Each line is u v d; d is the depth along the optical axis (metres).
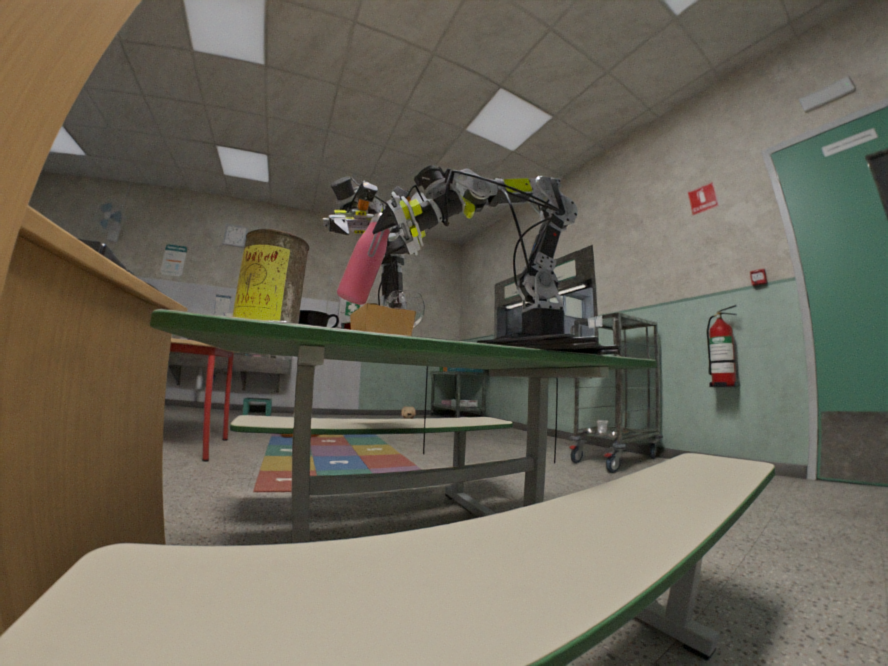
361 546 0.316
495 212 4.186
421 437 2.904
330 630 0.182
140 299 0.501
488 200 0.781
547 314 0.693
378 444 2.456
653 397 2.163
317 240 4.236
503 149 2.911
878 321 0.940
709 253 1.852
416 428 1.200
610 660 0.436
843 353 1.090
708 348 1.748
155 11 1.253
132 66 1.600
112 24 0.167
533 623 0.199
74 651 0.093
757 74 1.422
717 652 0.387
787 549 0.652
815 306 1.238
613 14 1.427
